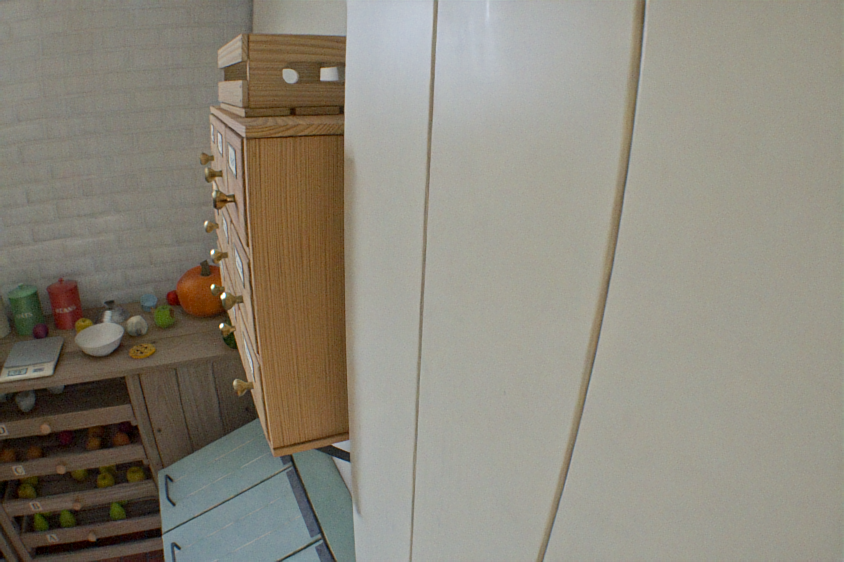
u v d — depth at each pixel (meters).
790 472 0.139
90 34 1.444
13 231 1.535
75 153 1.567
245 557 1.029
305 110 0.598
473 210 0.282
